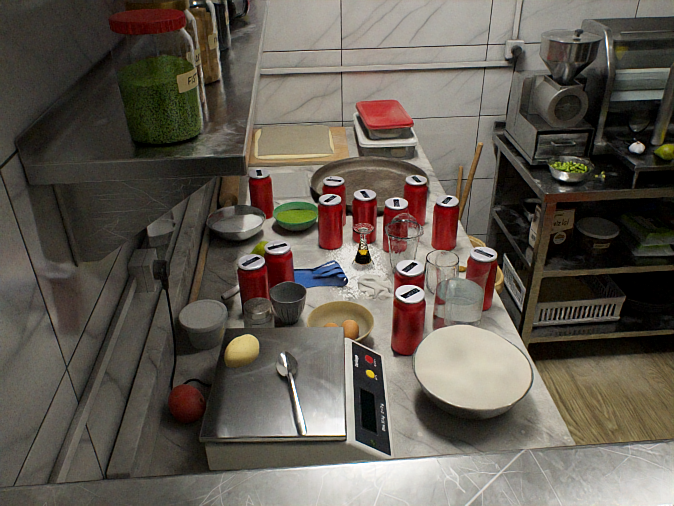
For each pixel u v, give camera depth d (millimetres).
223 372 1121
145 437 1048
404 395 1208
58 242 822
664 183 2146
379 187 2034
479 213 2854
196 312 1333
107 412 983
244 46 1233
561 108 2191
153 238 1248
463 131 2629
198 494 165
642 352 2641
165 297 1355
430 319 1417
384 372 1221
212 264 1637
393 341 1311
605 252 2413
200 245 1708
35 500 164
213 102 917
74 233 864
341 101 2517
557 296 2626
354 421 1053
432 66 2455
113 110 891
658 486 165
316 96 2497
